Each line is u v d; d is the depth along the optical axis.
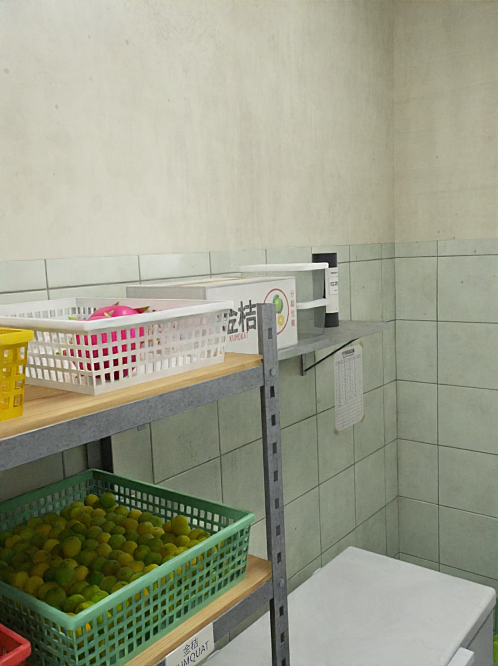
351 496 2.403
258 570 1.125
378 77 2.395
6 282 1.242
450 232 2.437
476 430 2.482
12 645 0.769
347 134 2.239
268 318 1.062
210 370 0.980
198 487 1.715
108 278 1.437
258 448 1.921
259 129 1.844
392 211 2.550
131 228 1.483
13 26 1.230
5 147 1.227
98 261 1.413
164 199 1.561
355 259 2.333
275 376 1.087
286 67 1.932
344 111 2.214
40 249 1.297
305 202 2.053
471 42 2.301
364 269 2.392
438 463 2.600
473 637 1.711
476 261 2.393
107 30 1.403
